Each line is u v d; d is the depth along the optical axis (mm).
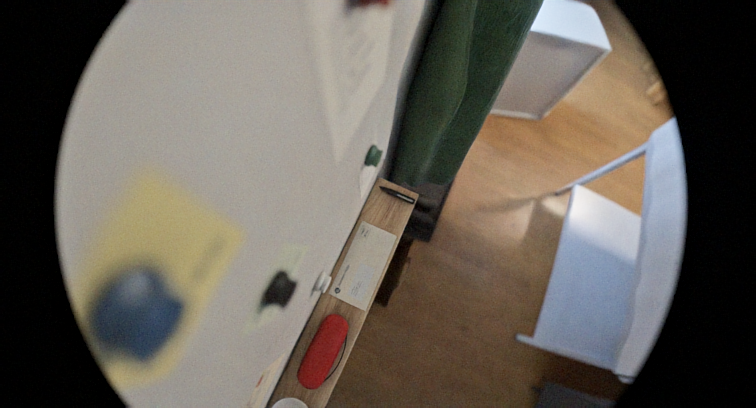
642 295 837
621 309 1416
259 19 80
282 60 101
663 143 983
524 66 1535
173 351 108
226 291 138
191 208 88
